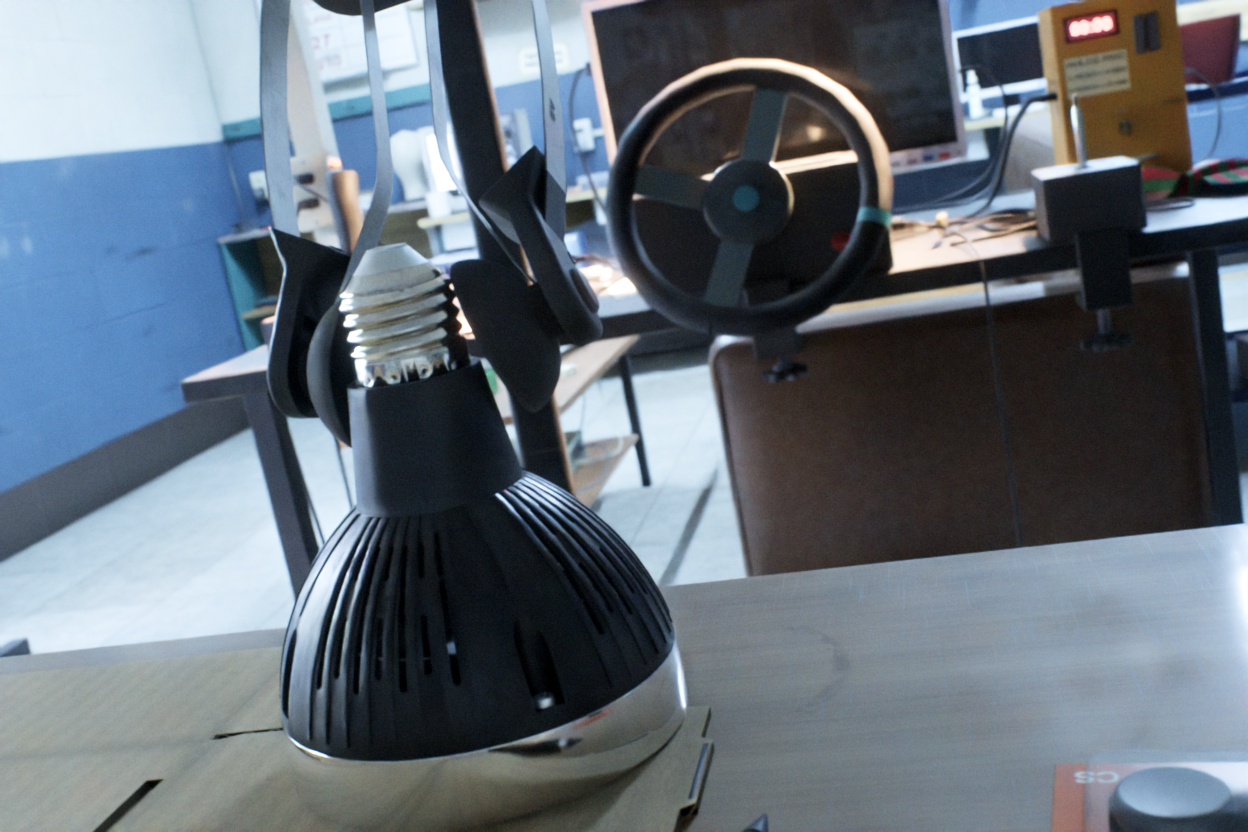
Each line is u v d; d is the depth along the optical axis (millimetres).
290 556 1763
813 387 2178
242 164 5828
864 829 258
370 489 300
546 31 344
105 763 351
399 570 288
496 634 281
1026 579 366
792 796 276
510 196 315
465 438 297
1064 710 290
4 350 4250
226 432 5494
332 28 5593
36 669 447
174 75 5491
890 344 2137
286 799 310
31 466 4298
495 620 282
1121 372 2079
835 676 328
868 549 2221
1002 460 2151
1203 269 1927
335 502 4076
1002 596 358
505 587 285
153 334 5078
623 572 306
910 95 1841
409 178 5488
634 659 295
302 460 4798
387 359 295
